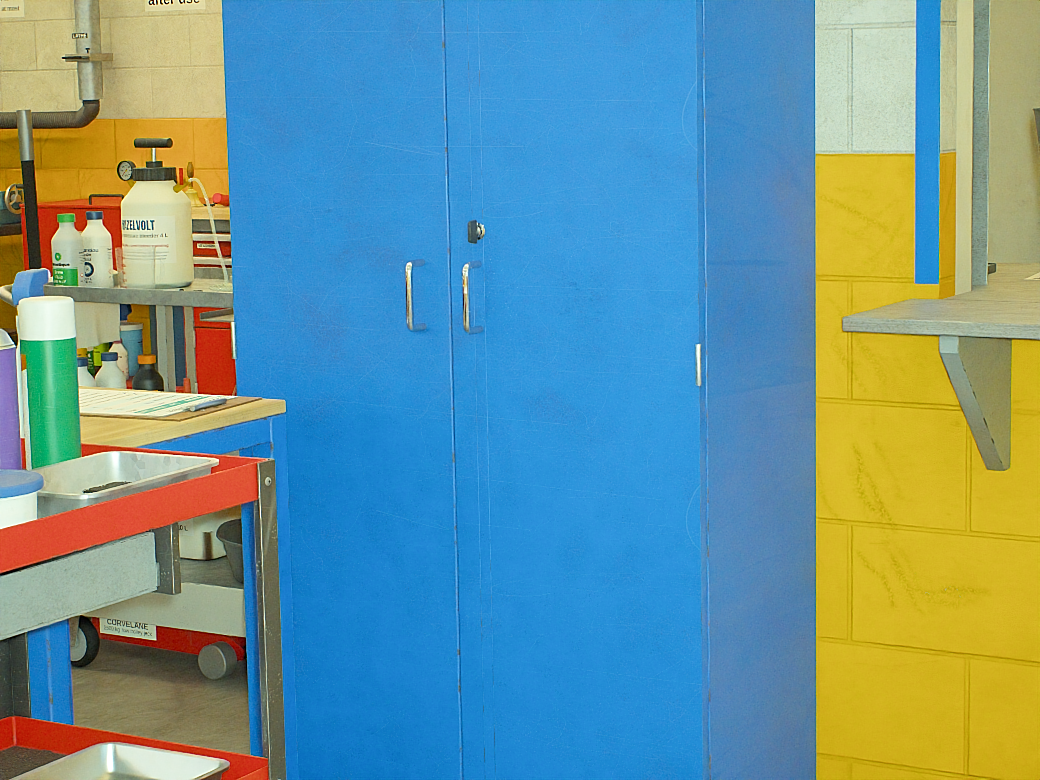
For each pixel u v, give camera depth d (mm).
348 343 3537
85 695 4907
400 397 3500
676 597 3296
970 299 3482
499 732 3488
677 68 3183
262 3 3536
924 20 3450
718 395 3285
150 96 8822
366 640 3595
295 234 3562
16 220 8821
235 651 5042
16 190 8761
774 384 3459
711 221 3232
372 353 3516
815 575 3644
